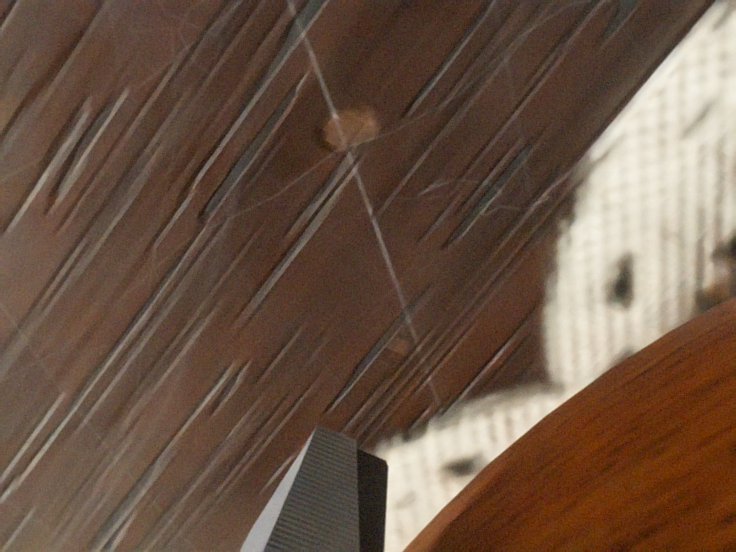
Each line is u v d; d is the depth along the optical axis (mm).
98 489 103
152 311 94
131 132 86
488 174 95
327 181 92
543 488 67
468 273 99
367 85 88
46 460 100
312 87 87
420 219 95
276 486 107
